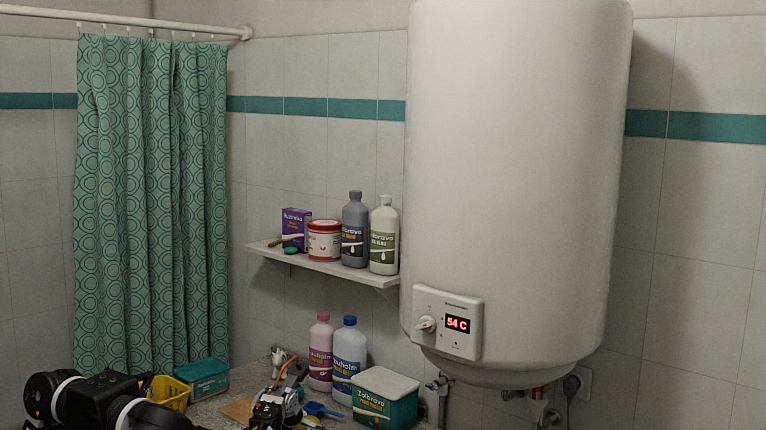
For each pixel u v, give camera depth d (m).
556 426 1.558
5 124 2.097
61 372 1.322
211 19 2.235
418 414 1.823
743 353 1.260
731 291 1.261
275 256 1.928
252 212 2.213
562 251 1.105
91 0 2.274
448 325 1.152
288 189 2.076
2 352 2.188
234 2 2.143
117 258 1.786
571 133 1.066
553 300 1.119
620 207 1.387
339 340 1.840
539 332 1.127
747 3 1.181
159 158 1.864
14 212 2.160
